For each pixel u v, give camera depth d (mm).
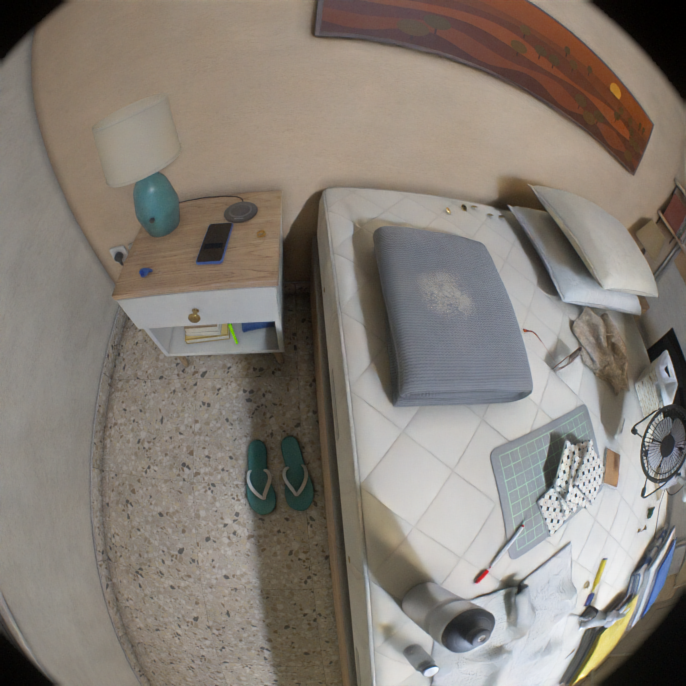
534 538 373
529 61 325
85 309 867
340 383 548
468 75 462
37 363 578
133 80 377
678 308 864
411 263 540
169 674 409
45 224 550
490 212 824
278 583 758
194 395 1055
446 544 384
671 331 743
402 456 456
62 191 592
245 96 536
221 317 752
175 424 994
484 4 187
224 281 641
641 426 484
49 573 319
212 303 695
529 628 233
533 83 395
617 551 302
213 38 347
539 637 228
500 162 724
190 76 437
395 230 586
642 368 590
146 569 702
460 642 165
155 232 674
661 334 1114
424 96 554
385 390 509
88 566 546
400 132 670
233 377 1103
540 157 665
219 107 550
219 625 635
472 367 443
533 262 727
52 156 449
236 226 732
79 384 815
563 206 553
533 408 506
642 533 298
